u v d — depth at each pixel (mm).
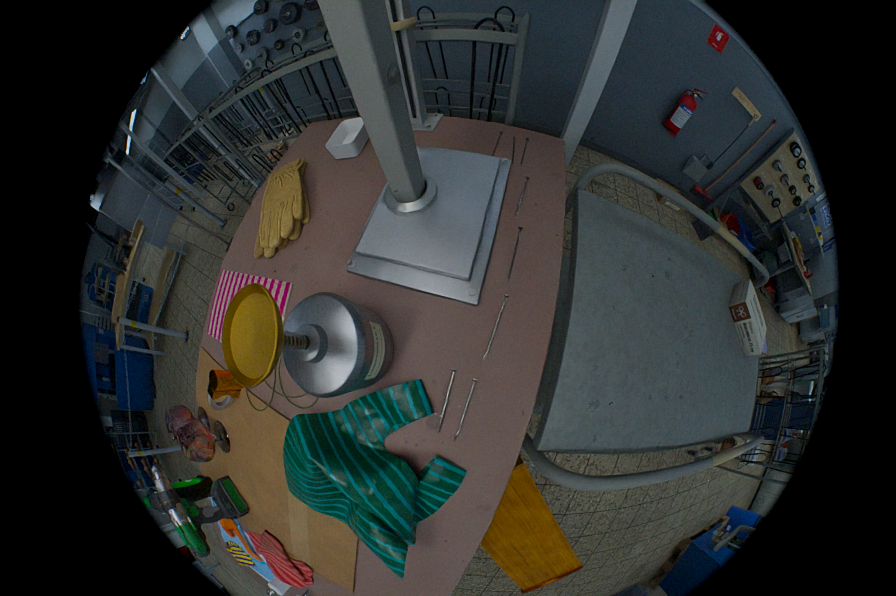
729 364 292
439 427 281
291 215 345
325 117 1866
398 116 193
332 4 54
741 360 287
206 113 352
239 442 256
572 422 303
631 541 690
